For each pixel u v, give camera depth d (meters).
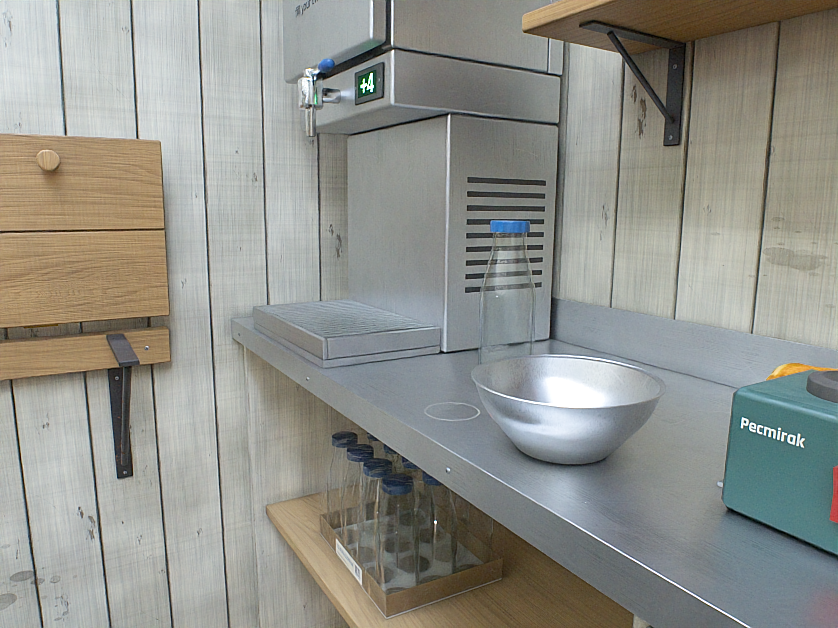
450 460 0.554
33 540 1.064
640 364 0.869
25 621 1.075
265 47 1.145
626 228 0.889
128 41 1.026
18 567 1.057
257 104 1.154
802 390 0.423
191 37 1.076
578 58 0.938
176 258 1.122
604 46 0.807
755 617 0.325
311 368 0.834
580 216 0.963
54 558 1.086
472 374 0.558
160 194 1.037
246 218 1.177
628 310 0.898
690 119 0.787
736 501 0.434
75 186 0.968
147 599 1.186
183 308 1.142
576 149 0.958
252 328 1.093
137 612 1.180
